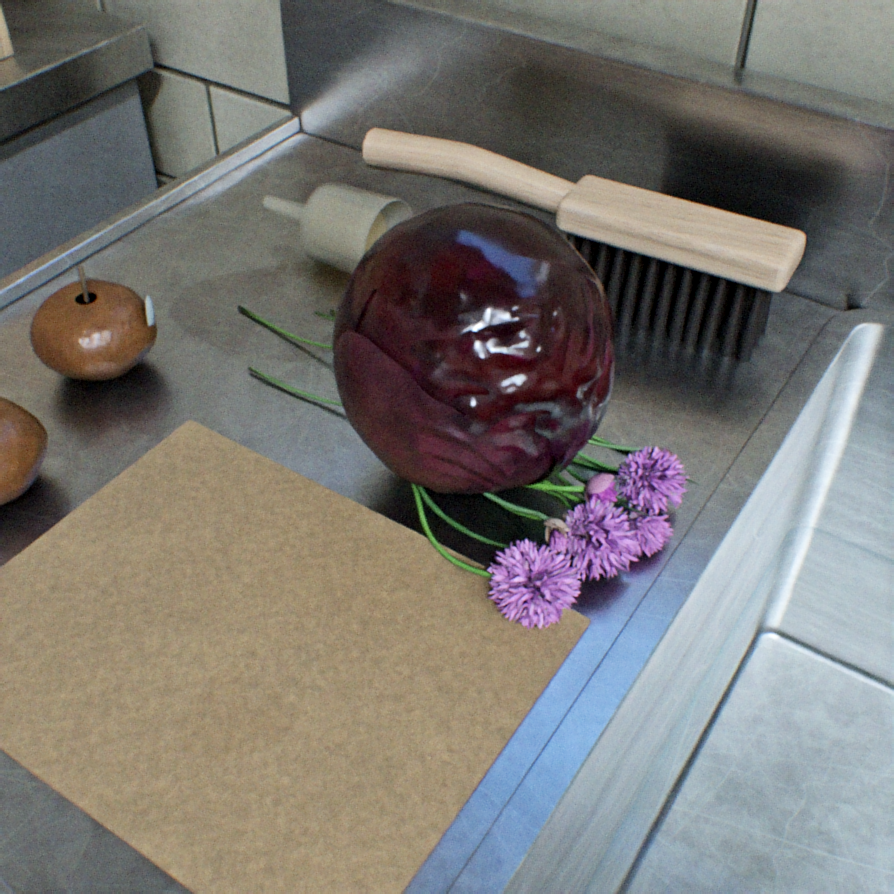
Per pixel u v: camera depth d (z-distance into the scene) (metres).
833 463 0.748
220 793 0.430
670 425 0.602
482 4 0.741
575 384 0.473
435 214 0.485
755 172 0.668
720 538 0.530
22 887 0.403
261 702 0.462
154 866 0.410
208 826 0.419
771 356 0.650
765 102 0.639
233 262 0.724
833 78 0.650
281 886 0.402
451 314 0.455
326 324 0.672
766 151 0.656
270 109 0.938
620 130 0.705
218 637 0.487
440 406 0.464
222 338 0.660
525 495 0.560
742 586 0.677
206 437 0.589
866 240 0.653
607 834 0.582
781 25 0.649
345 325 0.493
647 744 0.580
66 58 0.864
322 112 0.847
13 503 0.554
